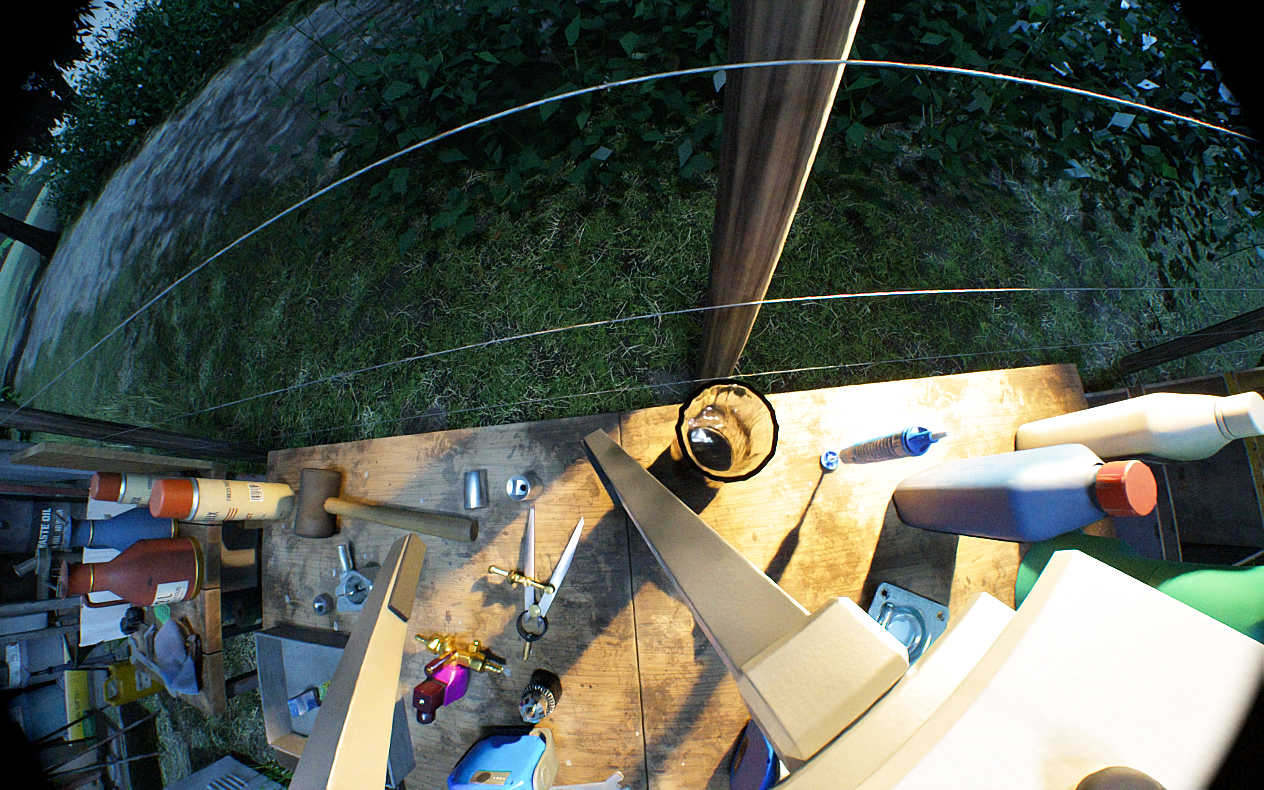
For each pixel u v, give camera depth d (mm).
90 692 1528
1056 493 171
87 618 428
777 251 336
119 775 980
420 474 461
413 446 472
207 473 554
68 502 1655
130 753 1326
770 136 201
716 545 55
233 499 385
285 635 402
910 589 336
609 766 341
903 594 322
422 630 411
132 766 1298
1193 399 154
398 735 360
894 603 322
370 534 454
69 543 336
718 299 437
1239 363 825
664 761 334
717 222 325
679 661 361
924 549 343
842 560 358
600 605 389
